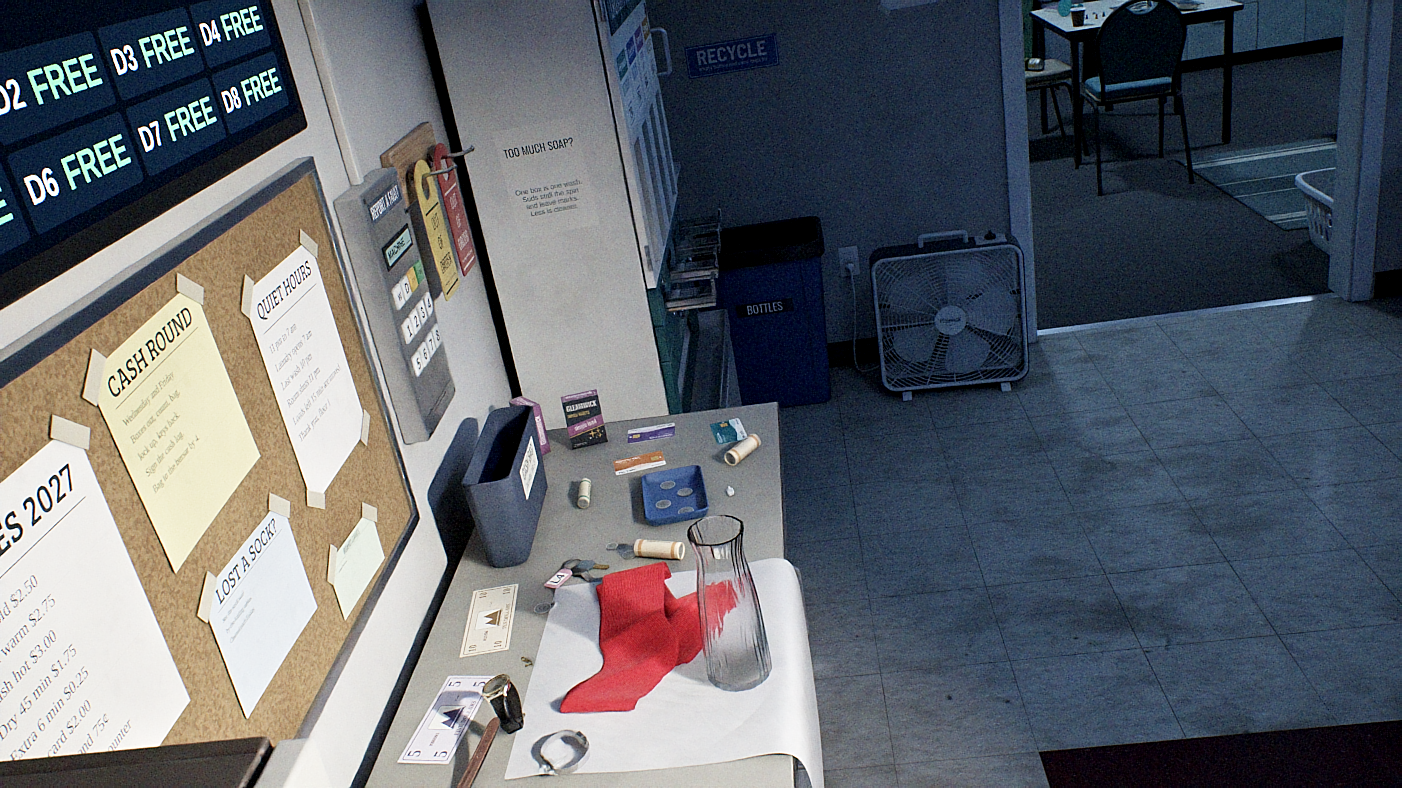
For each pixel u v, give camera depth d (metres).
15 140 0.825
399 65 1.867
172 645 1.011
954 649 2.790
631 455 1.985
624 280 2.138
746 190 4.161
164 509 1.022
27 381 0.870
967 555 3.140
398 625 1.565
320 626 1.296
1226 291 4.472
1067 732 2.479
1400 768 2.248
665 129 2.657
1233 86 7.414
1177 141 6.473
